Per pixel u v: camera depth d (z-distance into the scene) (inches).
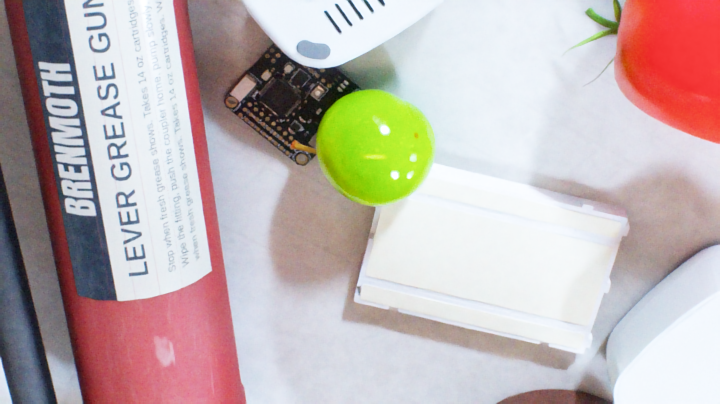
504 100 19.61
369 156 18.35
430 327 21.16
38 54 17.60
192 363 19.47
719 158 19.73
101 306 18.94
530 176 20.05
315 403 21.86
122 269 18.63
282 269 20.93
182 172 18.52
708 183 19.90
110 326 19.03
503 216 19.98
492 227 20.04
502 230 20.05
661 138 19.67
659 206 20.10
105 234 18.43
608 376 21.30
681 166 19.82
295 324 21.30
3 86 20.05
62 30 17.32
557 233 20.02
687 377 19.76
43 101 17.89
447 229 20.10
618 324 20.71
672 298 19.82
